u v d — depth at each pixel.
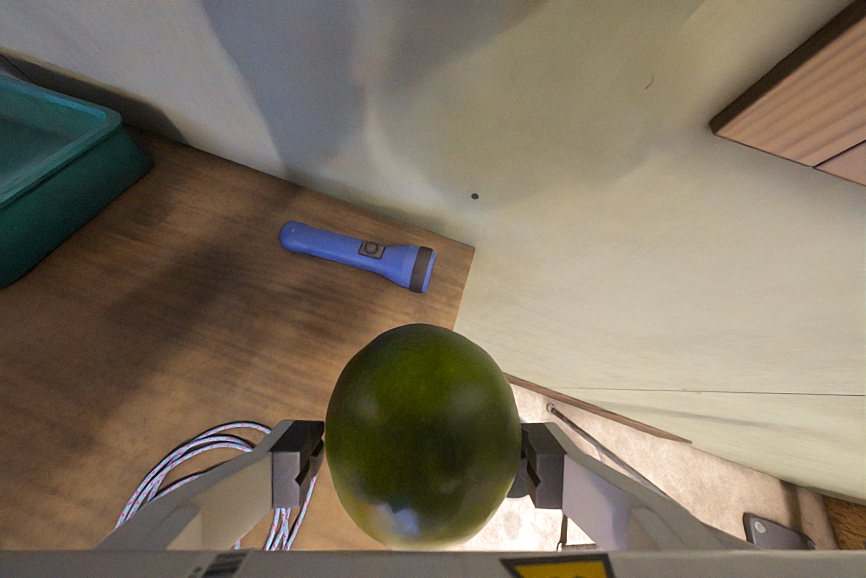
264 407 0.205
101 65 0.247
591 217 0.216
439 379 0.065
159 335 0.218
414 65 0.159
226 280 0.248
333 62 0.173
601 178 0.184
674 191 0.175
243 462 0.064
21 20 0.230
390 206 0.294
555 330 0.457
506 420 0.066
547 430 0.080
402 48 0.153
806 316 0.235
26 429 0.179
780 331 0.265
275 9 0.157
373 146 0.226
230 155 0.309
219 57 0.198
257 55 0.187
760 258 0.198
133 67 0.236
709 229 0.191
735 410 0.517
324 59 0.174
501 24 0.130
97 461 0.177
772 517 1.016
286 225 0.247
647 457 1.050
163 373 0.206
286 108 0.220
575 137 0.165
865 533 0.959
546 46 0.132
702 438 0.864
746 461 0.972
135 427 0.188
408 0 0.133
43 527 0.160
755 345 0.300
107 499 0.170
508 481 0.065
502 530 0.876
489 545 0.853
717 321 0.284
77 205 0.240
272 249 0.270
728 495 1.029
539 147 0.178
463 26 0.135
